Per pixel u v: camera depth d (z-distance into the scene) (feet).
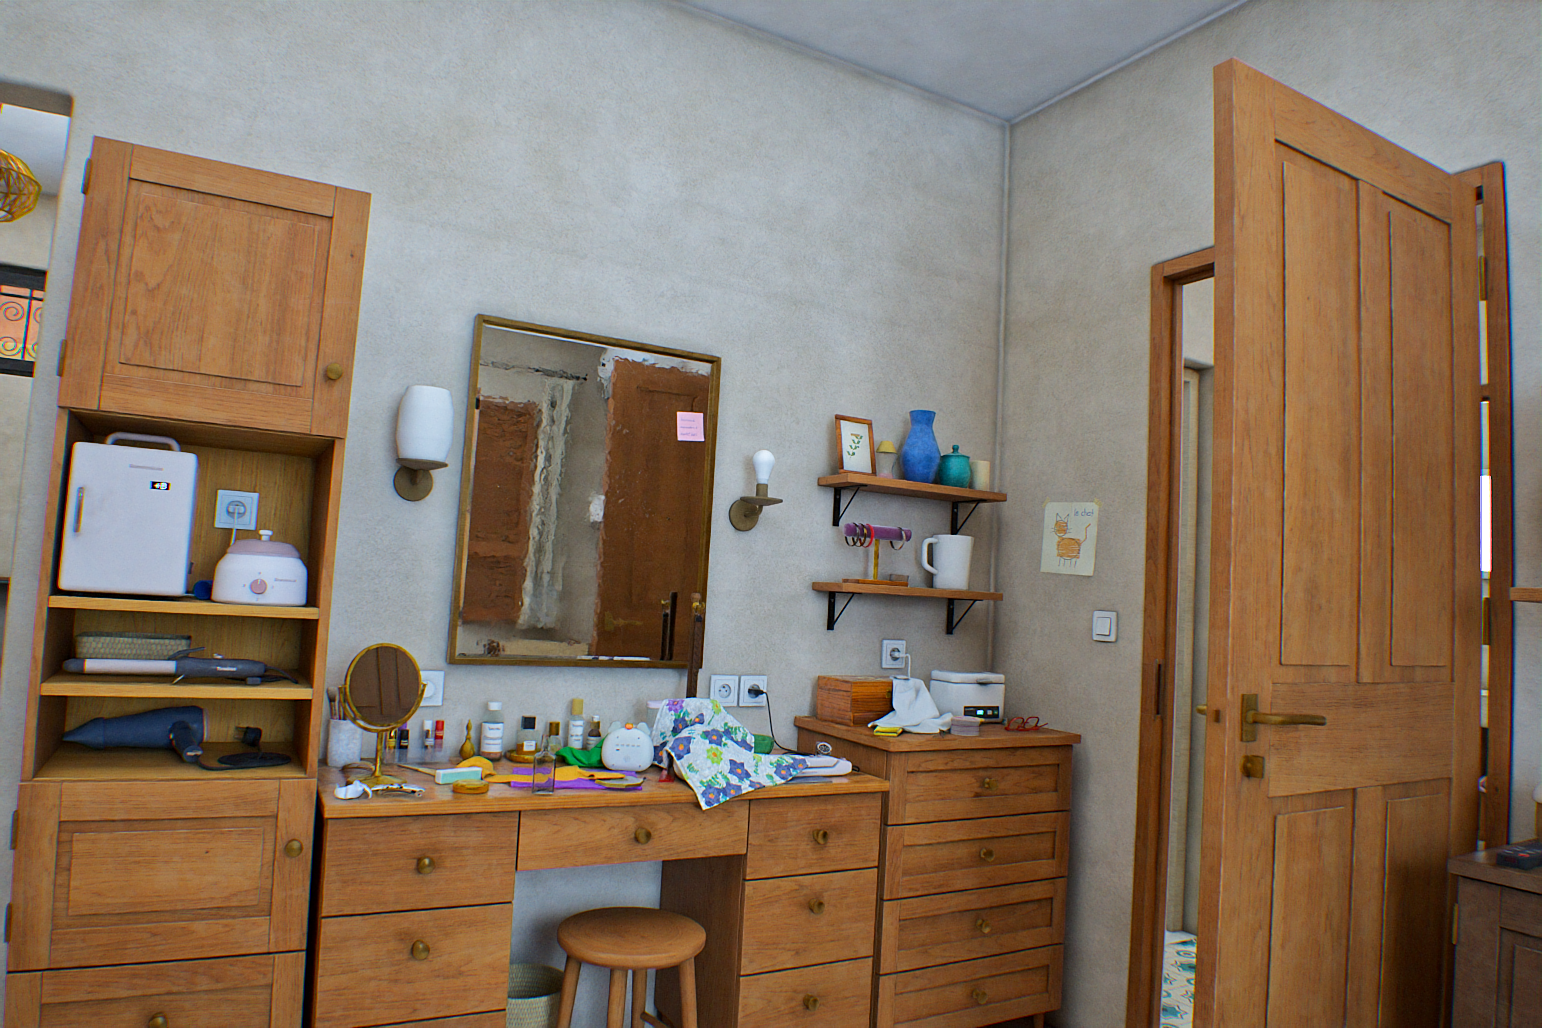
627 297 8.562
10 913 5.117
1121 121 9.388
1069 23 8.826
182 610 5.700
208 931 5.603
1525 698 5.988
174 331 5.672
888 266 9.940
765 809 7.294
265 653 7.032
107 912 5.366
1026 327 10.318
